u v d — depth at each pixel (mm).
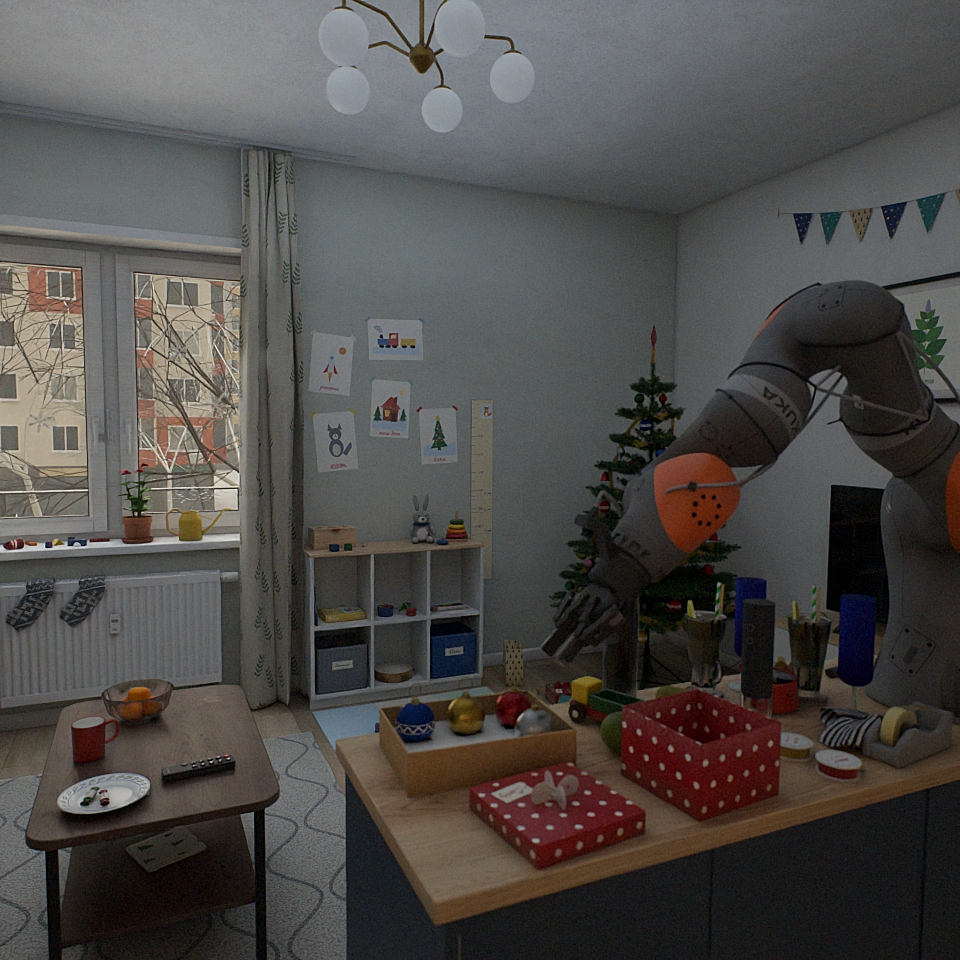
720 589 1340
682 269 4556
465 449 4115
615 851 871
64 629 3291
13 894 2138
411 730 1097
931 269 3121
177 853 2041
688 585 3602
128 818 1708
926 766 1098
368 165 3747
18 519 3442
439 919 777
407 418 3967
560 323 4302
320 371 3765
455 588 4102
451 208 3990
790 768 1088
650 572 1074
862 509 3186
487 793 950
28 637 3241
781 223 3845
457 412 4081
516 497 4261
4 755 3055
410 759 992
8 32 2504
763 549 4006
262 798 1805
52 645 3279
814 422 3683
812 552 3712
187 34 2510
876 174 3344
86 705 2399
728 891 939
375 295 3854
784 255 3832
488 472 4172
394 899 939
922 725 1187
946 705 1283
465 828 919
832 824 1013
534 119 3178
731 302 4183
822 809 997
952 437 1228
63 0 2314
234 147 3519
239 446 3520
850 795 1017
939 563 1341
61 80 2849
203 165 3485
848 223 3481
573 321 4336
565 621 1097
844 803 1014
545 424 4306
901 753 1087
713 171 3801
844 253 3505
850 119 3157
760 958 975
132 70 2766
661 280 4565
